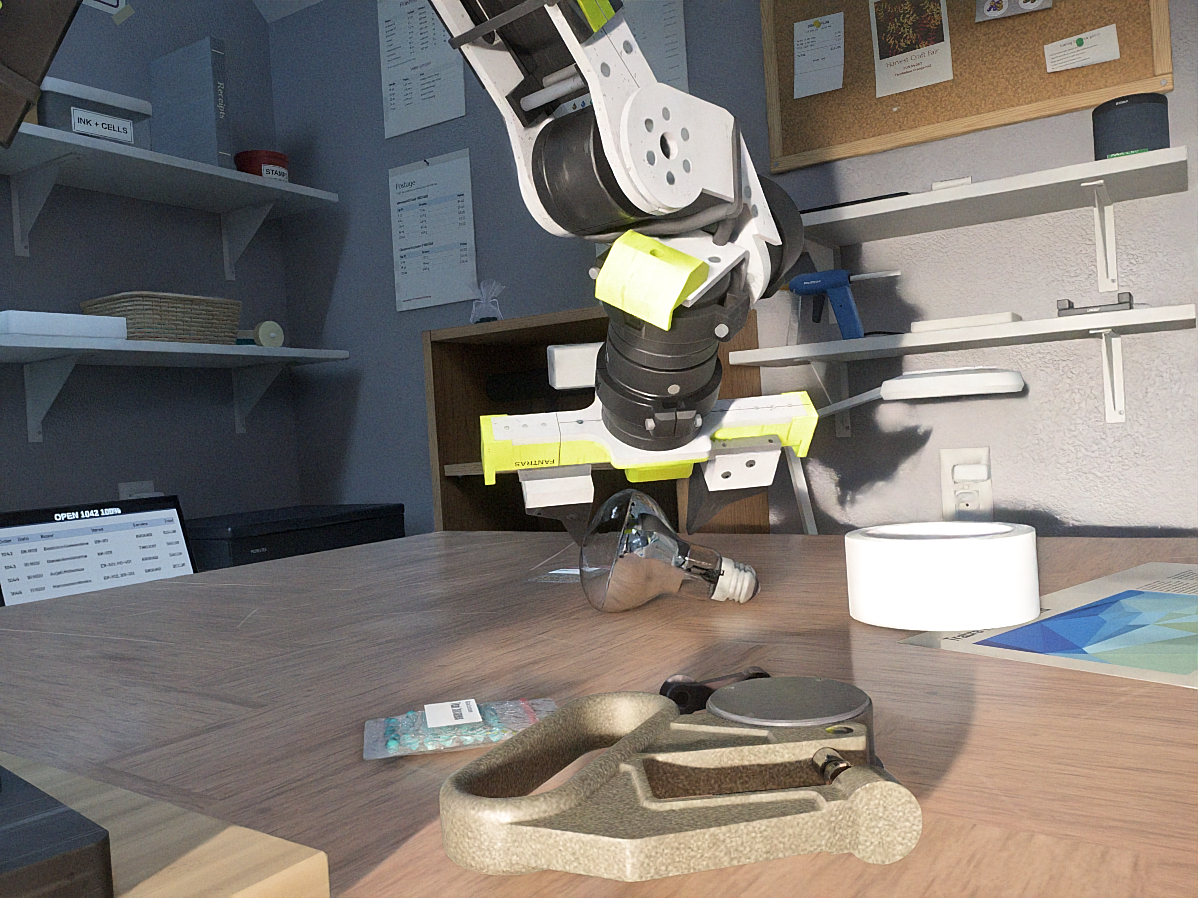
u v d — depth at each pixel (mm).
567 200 437
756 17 1565
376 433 2062
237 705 437
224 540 1608
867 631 505
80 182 1755
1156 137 1191
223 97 1811
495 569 833
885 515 1492
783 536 936
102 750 382
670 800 228
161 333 1696
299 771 342
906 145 1440
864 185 1485
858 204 1292
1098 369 1327
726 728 280
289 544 1708
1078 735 327
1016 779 293
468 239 1897
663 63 1652
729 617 564
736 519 1472
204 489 1989
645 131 411
